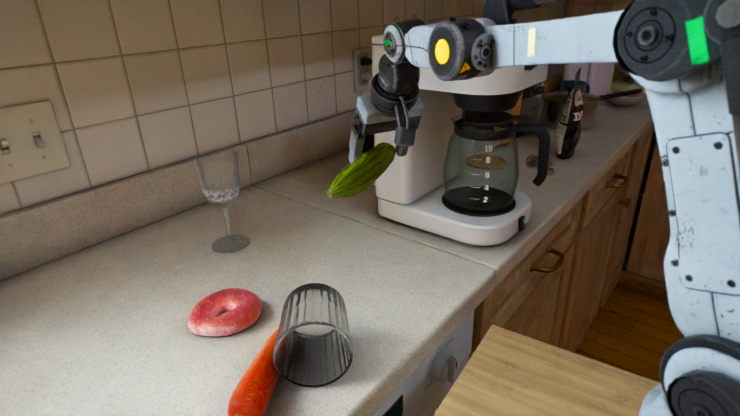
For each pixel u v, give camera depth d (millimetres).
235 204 1010
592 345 1896
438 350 713
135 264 794
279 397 524
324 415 500
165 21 875
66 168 804
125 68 840
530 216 887
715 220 250
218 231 896
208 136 1003
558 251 1053
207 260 799
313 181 1120
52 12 736
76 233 829
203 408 513
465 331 783
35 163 762
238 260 796
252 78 1054
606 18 306
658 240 2009
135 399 527
